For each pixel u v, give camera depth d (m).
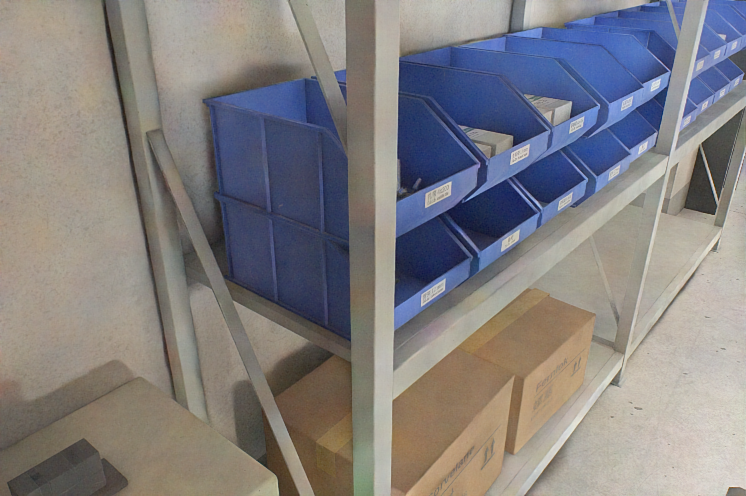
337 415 1.230
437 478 1.156
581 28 1.718
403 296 0.976
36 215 0.902
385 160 0.663
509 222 1.136
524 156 0.981
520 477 1.472
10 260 0.891
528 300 1.730
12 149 0.850
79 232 0.961
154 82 0.929
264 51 1.138
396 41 0.620
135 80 0.905
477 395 1.284
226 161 0.926
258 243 0.946
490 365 1.375
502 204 1.133
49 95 0.868
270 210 0.896
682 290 2.492
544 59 1.217
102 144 0.948
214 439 0.895
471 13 1.629
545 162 1.292
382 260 0.714
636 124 1.578
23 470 0.842
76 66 0.885
